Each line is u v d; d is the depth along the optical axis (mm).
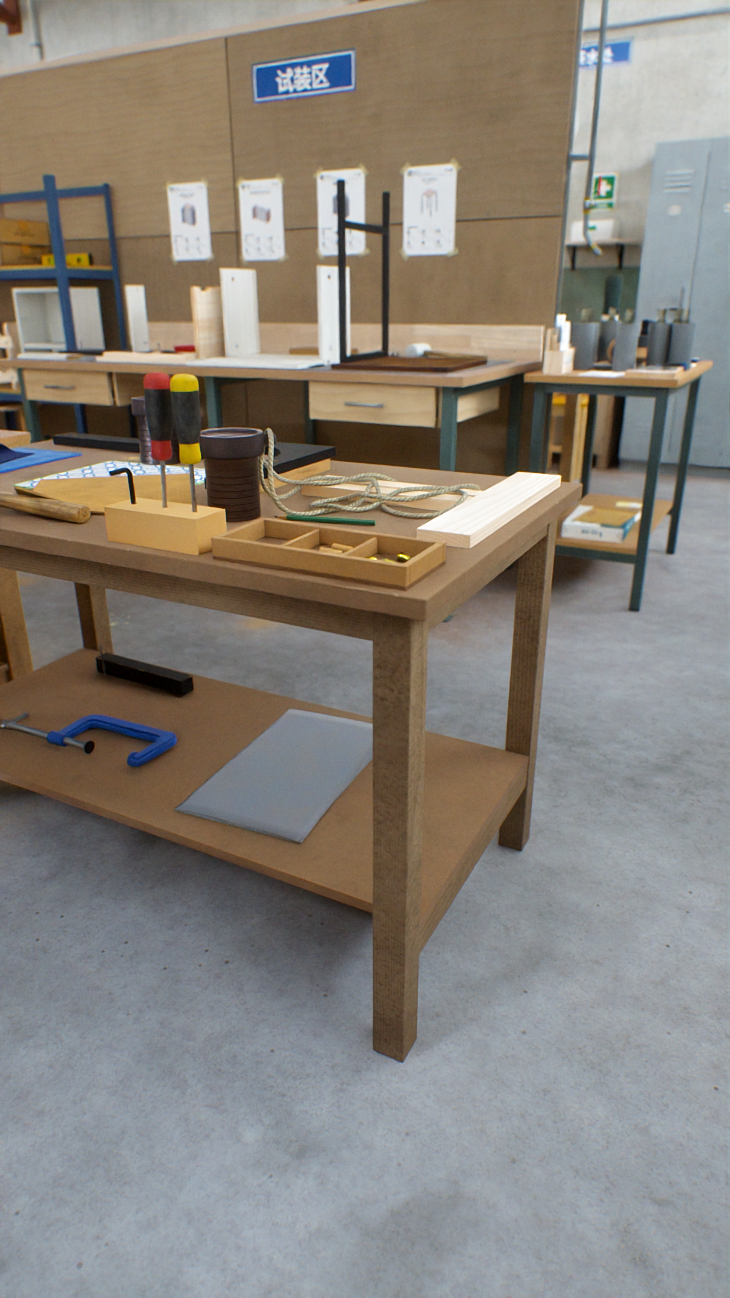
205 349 3006
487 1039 1210
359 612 942
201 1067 1169
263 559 959
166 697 1769
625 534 2927
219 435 1186
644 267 4718
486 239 3022
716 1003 1270
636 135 4889
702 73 4640
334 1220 973
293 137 3230
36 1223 972
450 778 1463
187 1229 965
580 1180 1016
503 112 2852
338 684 2332
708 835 1667
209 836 1309
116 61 3476
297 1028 1230
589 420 3471
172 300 3753
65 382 3193
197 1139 1068
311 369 2658
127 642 2628
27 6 6512
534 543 1313
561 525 3096
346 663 2467
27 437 1967
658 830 1684
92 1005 1273
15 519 1184
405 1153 1049
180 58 3338
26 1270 925
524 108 2818
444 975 1325
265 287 3510
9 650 2104
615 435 5294
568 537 2940
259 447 1140
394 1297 898
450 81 2897
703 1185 1009
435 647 2577
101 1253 941
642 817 1726
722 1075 1152
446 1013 1255
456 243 3077
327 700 2239
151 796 1415
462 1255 937
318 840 1297
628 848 1629
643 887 1521
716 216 4471
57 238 3497
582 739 2034
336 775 1464
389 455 3507
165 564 1014
